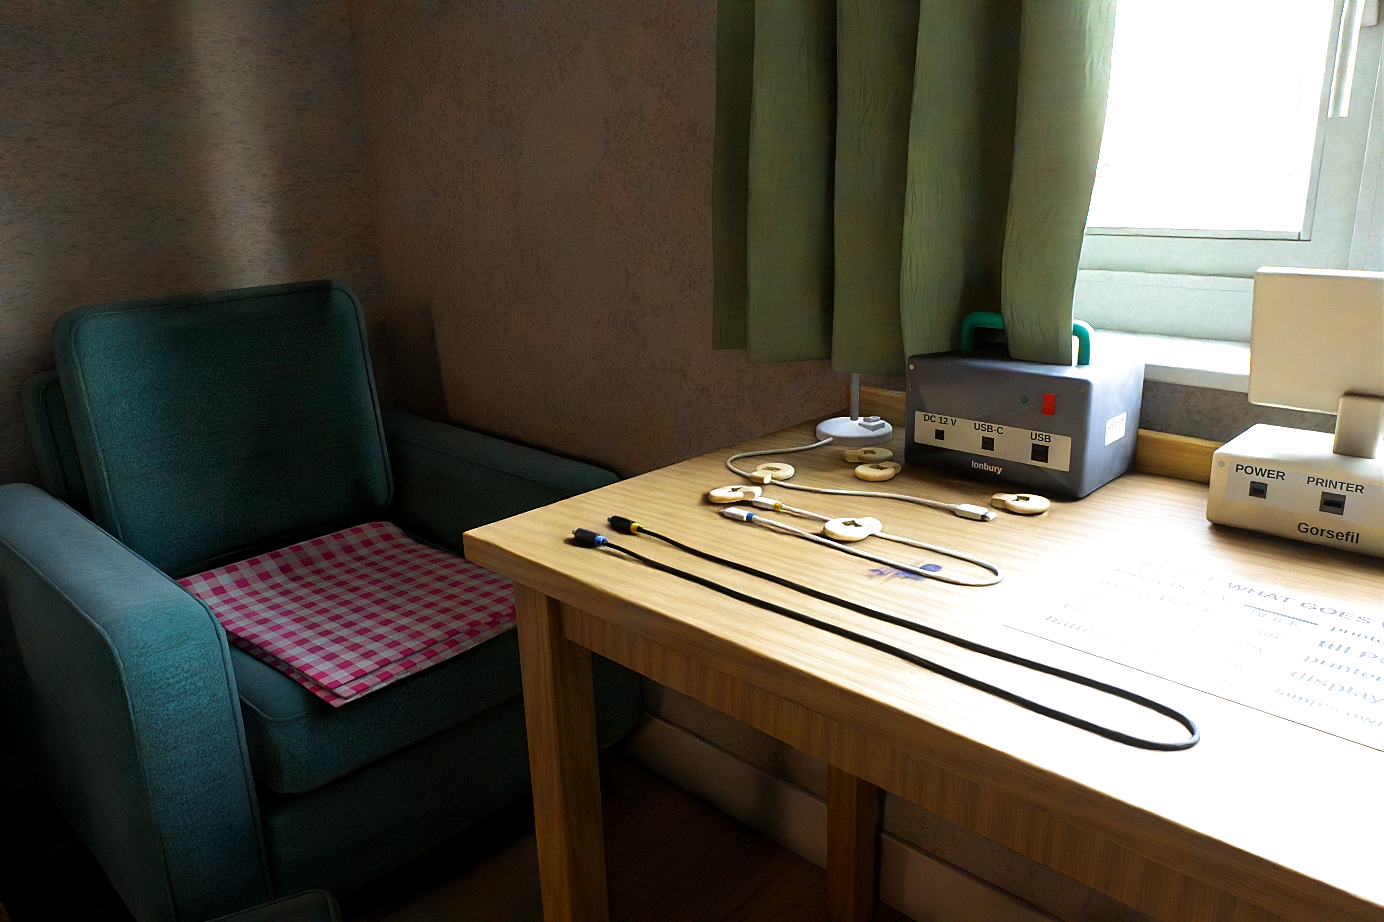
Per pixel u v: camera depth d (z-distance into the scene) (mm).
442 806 1458
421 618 1429
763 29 1093
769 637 701
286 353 1697
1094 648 671
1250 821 496
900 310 1042
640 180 1535
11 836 1429
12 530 1425
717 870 1587
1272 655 654
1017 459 981
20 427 1724
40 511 1484
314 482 1741
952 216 1038
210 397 1615
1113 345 1118
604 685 1635
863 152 1079
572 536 902
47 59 1659
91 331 1499
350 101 2039
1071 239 948
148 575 1240
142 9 1745
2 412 1701
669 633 741
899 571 805
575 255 1683
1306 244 1067
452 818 1475
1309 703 597
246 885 1236
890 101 1057
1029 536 870
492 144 1772
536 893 1548
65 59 1677
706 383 1536
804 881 1557
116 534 1549
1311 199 1057
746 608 747
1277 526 839
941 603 746
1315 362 839
